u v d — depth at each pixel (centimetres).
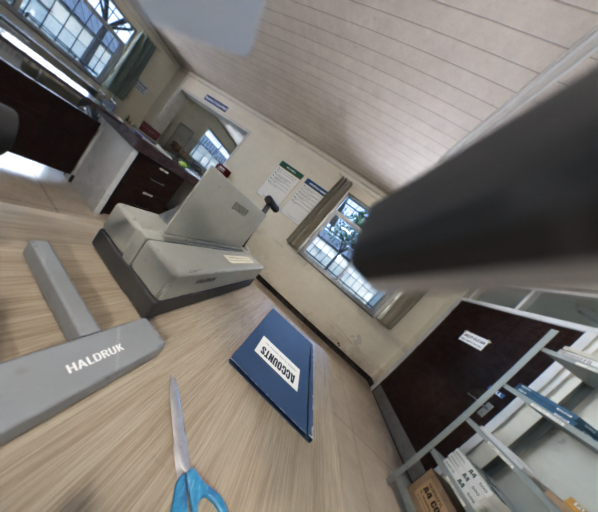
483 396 95.9
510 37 72.9
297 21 130.9
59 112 103.3
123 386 15.0
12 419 8.7
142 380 16.5
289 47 155.5
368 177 246.9
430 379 163.1
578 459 74.1
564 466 75.7
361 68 129.6
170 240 26.7
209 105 328.0
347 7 103.6
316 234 269.8
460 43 84.8
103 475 10.5
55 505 8.6
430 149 145.9
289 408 25.7
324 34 126.3
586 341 96.4
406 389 176.5
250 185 294.3
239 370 26.3
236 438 18.0
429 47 94.2
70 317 14.5
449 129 122.4
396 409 169.0
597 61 63.1
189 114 440.7
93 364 13.1
